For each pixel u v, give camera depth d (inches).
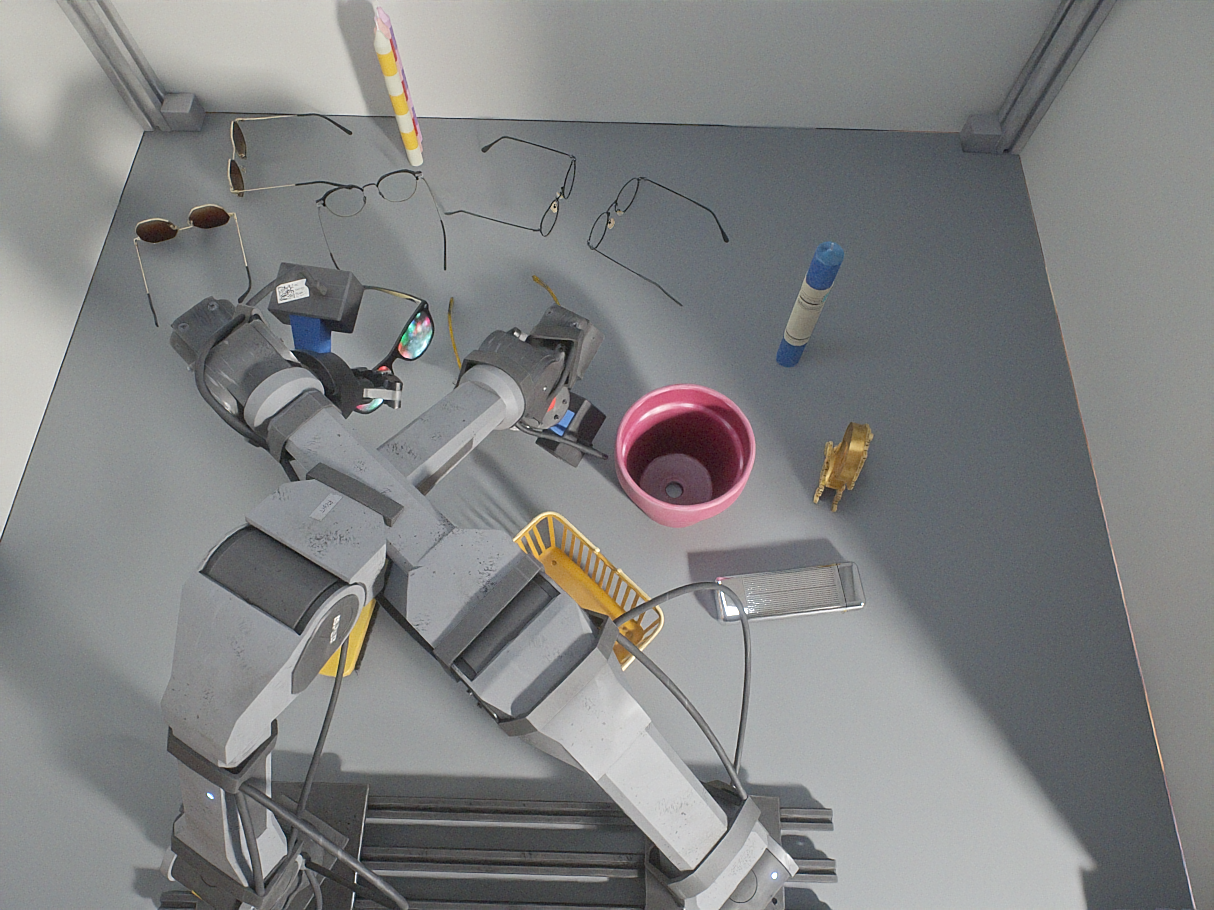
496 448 36.49
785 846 29.97
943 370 38.39
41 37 36.02
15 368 35.09
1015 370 38.43
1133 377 33.72
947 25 38.56
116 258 40.56
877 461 36.41
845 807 30.54
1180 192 31.14
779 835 29.18
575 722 18.90
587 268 40.59
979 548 34.79
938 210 42.34
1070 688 32.41
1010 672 32.65
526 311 39.50
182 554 34.32
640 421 33.03
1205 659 29.16
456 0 38.05
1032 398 37.82
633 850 29.87
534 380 25.25
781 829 29.50
